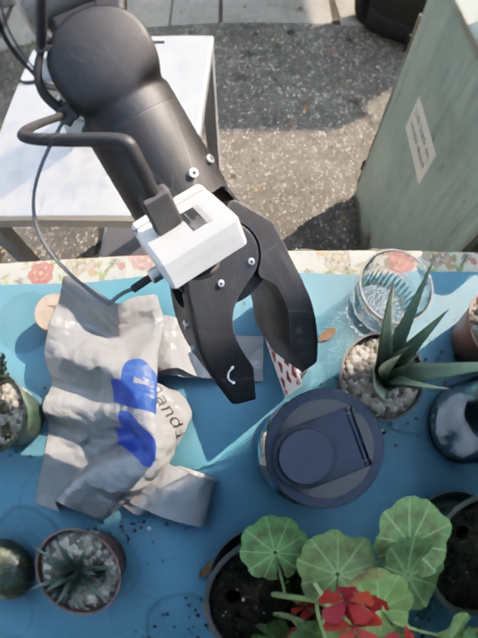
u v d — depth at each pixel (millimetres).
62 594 392
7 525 506
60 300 533
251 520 514
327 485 355
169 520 513
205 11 1709
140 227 201
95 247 1411
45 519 510
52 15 250
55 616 477
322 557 324
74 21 238
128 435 509
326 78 1600
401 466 529
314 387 555
